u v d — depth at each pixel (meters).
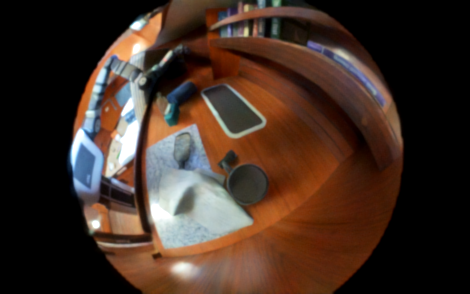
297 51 0.093
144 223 0.201
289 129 0.390
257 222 0.247
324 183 0.274
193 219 0.248
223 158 0.309
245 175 0.276
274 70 0.405
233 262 0.112
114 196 0.288
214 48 0.405
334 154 0.333
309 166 0.316
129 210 0.381
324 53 0.078
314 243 0.066
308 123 0.404
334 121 0.284
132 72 0.172
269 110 0.440
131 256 0.097
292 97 0.413
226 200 0.255
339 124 0.268
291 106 0.444
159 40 0.478
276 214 0.254
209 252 0.196
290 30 0.099
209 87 0.540
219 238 0.226
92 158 0.111
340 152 0.302
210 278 0.070
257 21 0.125
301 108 0.405
